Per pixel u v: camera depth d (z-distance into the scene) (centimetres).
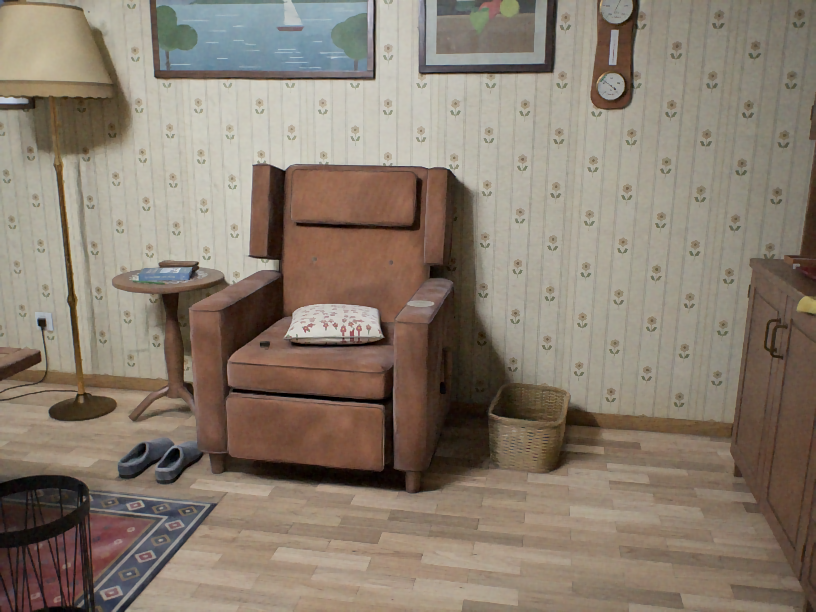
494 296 306.2
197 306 249.8
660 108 277.8
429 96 292.2
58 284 342.6
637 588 203.3
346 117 300.1
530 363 310.0
